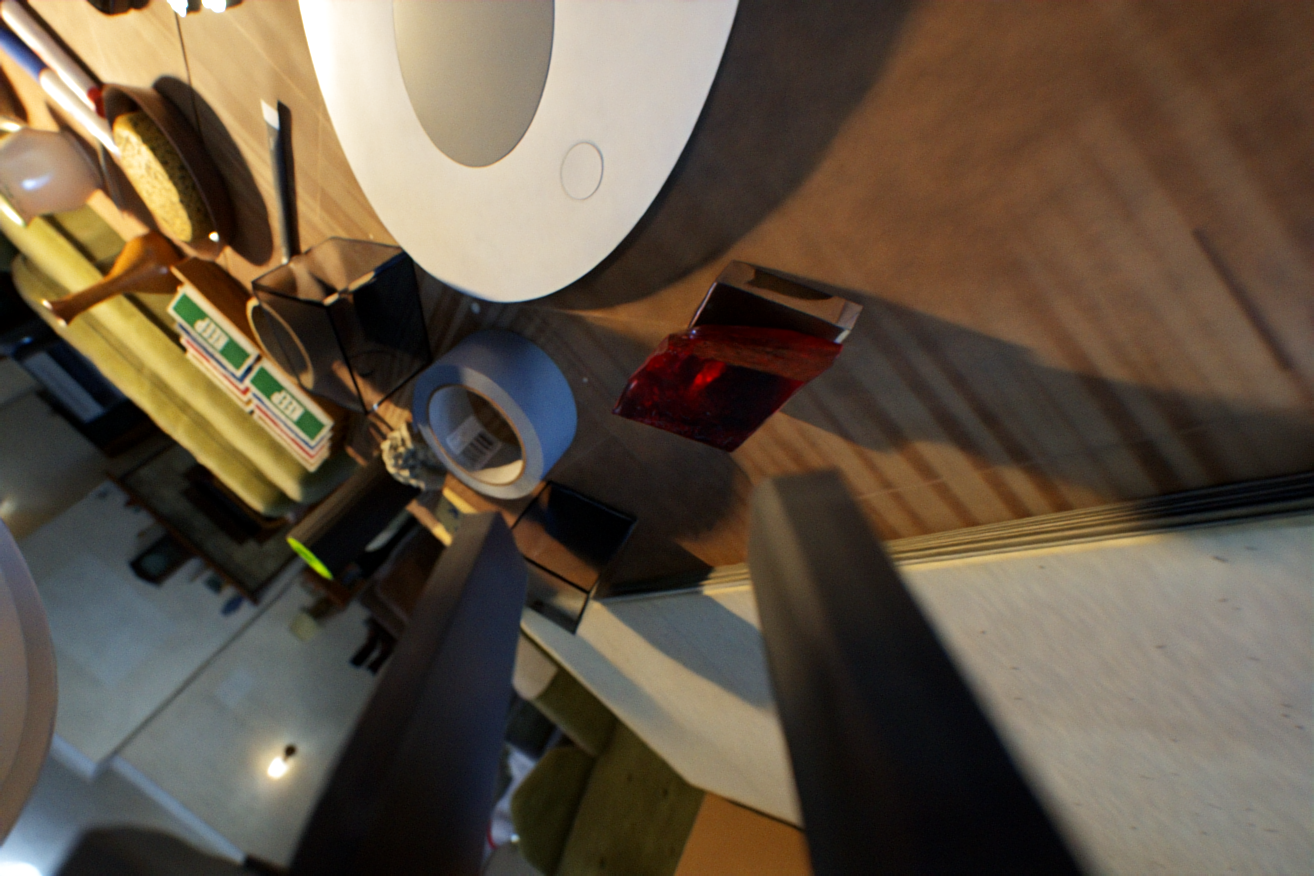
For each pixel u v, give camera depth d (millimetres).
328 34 183
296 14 200
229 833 3129
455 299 263
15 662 127
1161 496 136
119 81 314
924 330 145
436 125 181
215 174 310
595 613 399
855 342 158
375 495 442
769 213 148
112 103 302
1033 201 114
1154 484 137
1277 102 88
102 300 431
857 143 126
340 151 238
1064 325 126
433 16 154
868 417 172
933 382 153
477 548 69
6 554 149
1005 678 192
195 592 3137
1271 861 177
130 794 2847
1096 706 176
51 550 2889
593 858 1174
